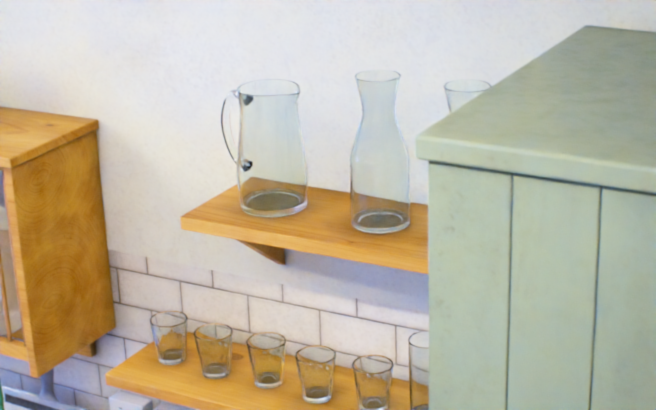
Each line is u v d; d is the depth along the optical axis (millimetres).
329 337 2411
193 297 2538
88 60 2468
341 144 2259
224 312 2512
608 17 1954
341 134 2253
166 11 2343
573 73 1707
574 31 1988
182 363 2443
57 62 2507
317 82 2241
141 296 2603
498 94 1623
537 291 1482
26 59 2544
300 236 2097
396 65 2157
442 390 1590
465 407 1582
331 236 2093
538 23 2012
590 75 1696
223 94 2343
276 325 2461
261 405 2287
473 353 1551
